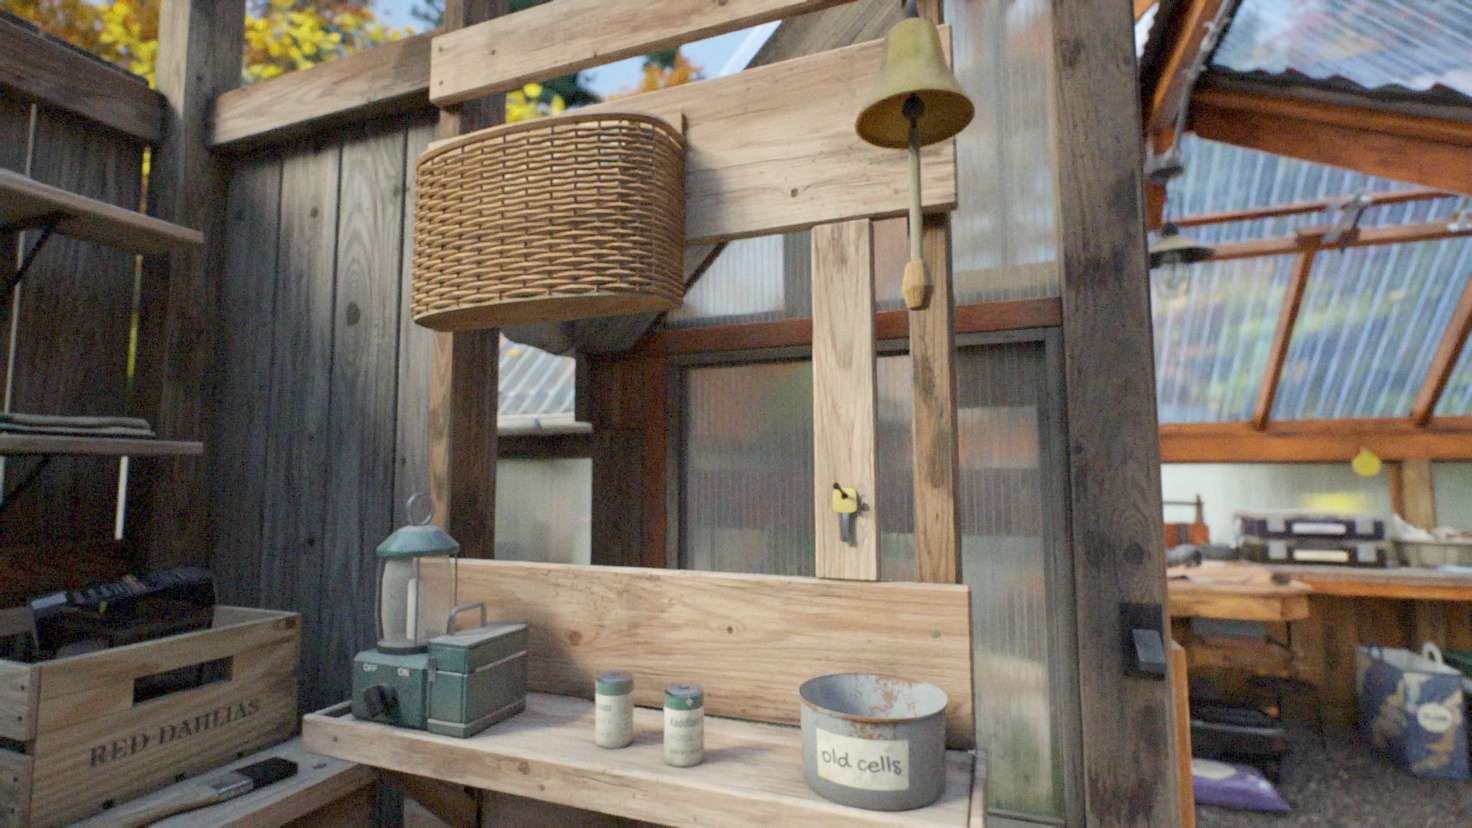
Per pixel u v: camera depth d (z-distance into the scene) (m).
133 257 1.109
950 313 0.650
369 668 0.666
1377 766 2.788
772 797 0.486
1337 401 3.242
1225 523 3.426
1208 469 3.470
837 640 0.639
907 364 0.886
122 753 0.687
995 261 0.857
